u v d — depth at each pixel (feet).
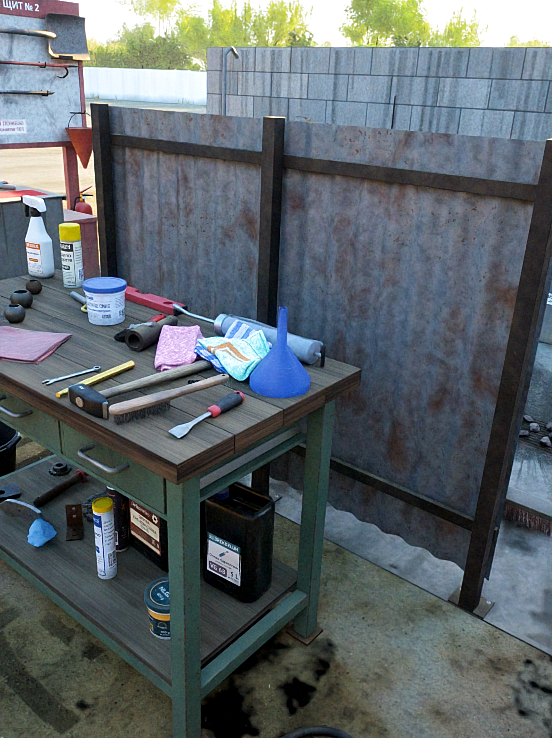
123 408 4.303
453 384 6.525
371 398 7.147
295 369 4.867
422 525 7.231
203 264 8.231
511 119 15.212
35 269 7.389
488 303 6.033
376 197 6.473
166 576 6.244
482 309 6.066
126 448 4.223
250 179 7.415
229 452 4.301
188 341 5.494
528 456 9.823
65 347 5.553
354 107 17.640
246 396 4.823
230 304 8.185
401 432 7.031
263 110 19.534
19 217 11.811
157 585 5.618
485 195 5.801
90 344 5.638
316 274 7.200
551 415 11.122
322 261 7.120
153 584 5.628
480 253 5.951
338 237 6.848
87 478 7.716
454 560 7.112
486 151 5.694
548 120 14.723
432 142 5.921
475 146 5.704
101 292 5.914
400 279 6.571
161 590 5.565
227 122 7.381
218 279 8.116
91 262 16.654
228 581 5.963
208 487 4.868
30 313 6.308
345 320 7.138
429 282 6.374
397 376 6.890
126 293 6.806
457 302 6.239
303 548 6.056
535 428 10.491
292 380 4.828
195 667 5.007
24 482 7.587
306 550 6.038
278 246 7.255
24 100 15.700
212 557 5.981
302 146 6.868
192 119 7.734
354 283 6.877
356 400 7.331
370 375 7.097
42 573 6.213
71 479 7.478
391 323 6.762
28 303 6.420
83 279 7.195
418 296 6.448
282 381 4.808
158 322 5.779
